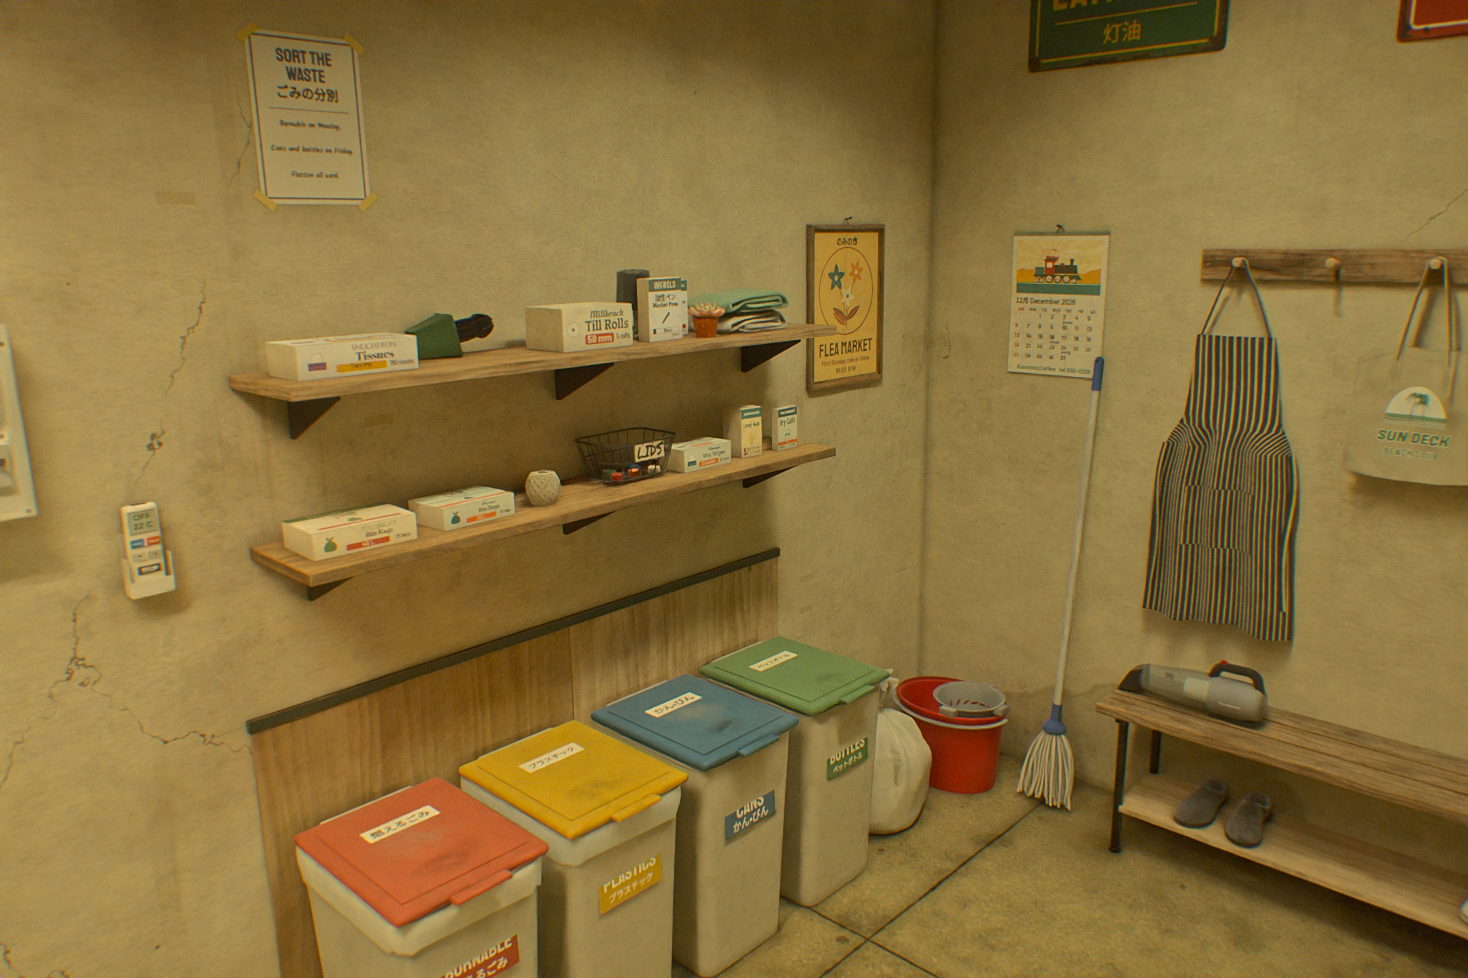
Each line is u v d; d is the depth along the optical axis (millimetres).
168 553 1872
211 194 1866
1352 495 2739
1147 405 3067
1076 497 3268
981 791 3356
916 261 3422
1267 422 2820
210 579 1960
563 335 2221
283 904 2151
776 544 3120
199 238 1862
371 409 2141
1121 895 2835
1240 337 2823
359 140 2042
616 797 2215
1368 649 2776
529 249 2357
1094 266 3099
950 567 3631
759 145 2830
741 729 2510
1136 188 2982
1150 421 3069
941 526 3628
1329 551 2800
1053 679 3431
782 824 2630
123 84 1744
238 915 2093
